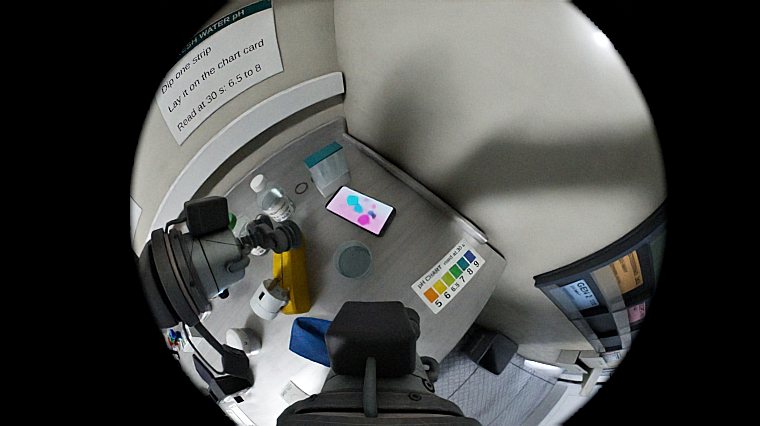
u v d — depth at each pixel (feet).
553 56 0.181
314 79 0.839
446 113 0.714
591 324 0.406
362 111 1.171
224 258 0.200
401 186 1.237
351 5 0.403
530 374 1.823
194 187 0.468
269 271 0.811
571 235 0.515
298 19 0.379
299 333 0.625
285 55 0.563
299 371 0.496
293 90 0.762
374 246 0.979
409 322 0.165
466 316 0.770
